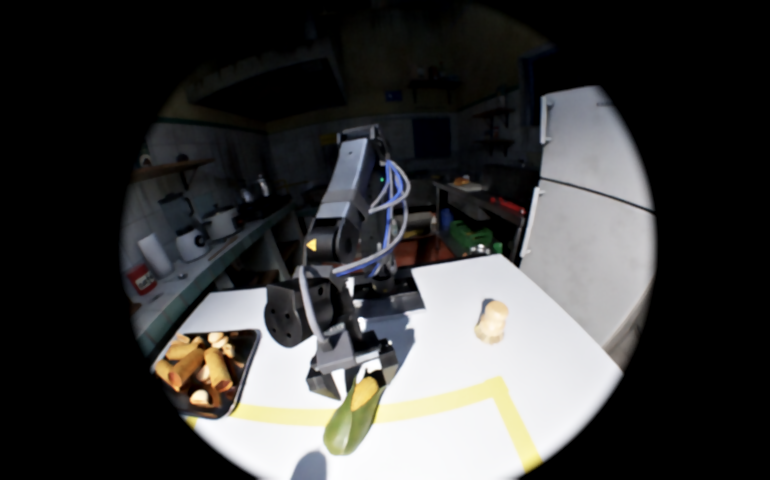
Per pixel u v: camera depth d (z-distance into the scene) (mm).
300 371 336
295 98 1817
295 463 177
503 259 626
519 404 228
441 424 230
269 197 1535
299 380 317
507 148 1461
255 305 533
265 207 1272
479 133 1819
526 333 352
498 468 150
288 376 324
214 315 488
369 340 262
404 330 419
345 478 163
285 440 209
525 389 248
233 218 988
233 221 992
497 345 344
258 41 1371
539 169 852
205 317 478
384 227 420
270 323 177
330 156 2262
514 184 955
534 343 325
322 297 210
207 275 659
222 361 315
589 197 448
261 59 755
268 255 1333
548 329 345
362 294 516
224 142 1236
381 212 408
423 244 2479
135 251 520
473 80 1594
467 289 517
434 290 533
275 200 1484
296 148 2150
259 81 1258
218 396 260
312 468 173
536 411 208
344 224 246
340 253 239
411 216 2797
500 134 1497
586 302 492
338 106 1965
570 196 525
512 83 1122
